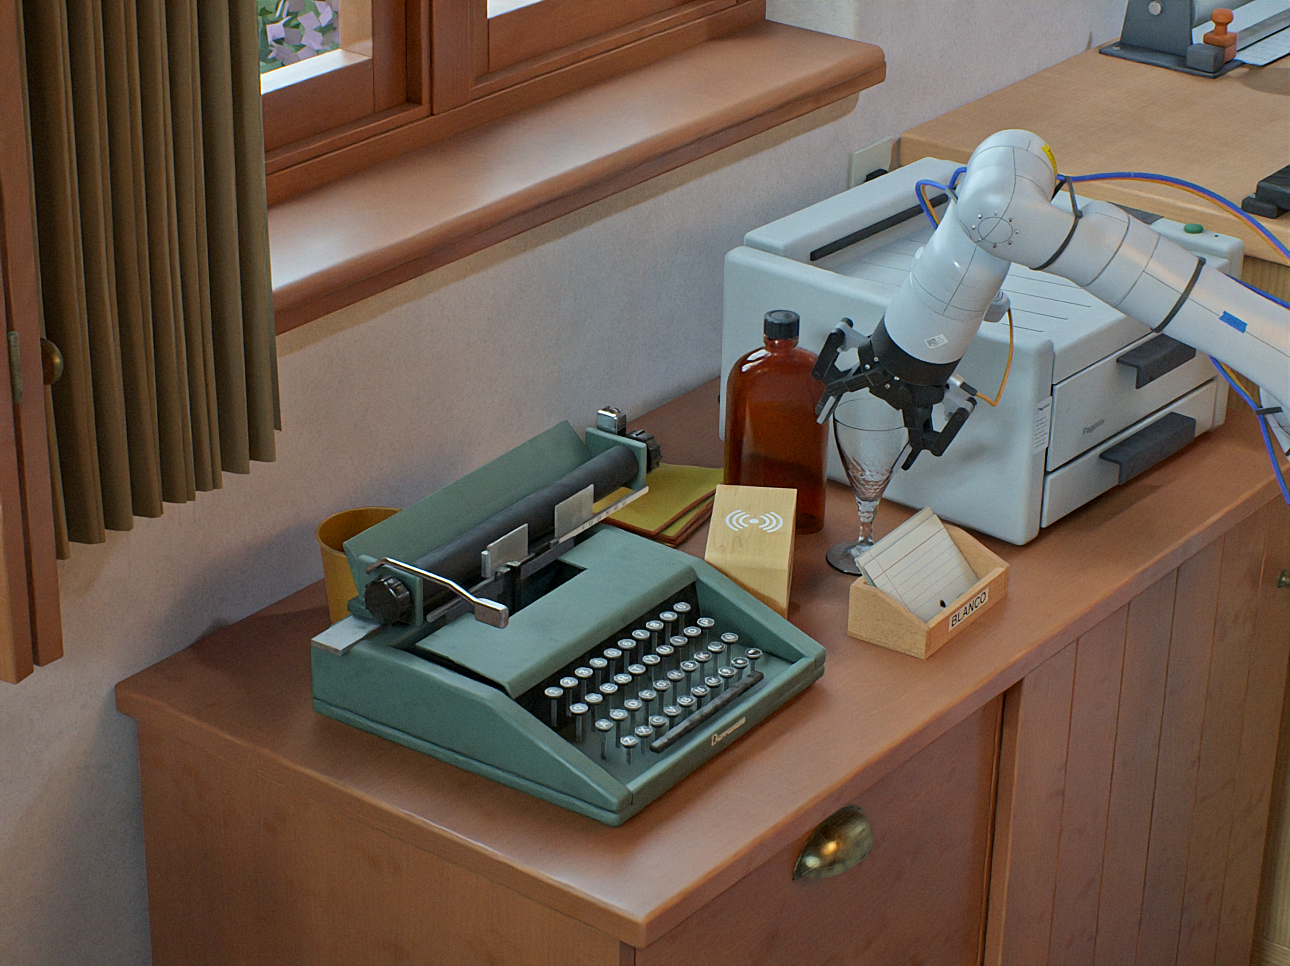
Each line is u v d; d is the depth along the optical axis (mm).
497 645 2344
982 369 2652
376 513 2573
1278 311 2379
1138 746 2804
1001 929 2679
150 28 2139
